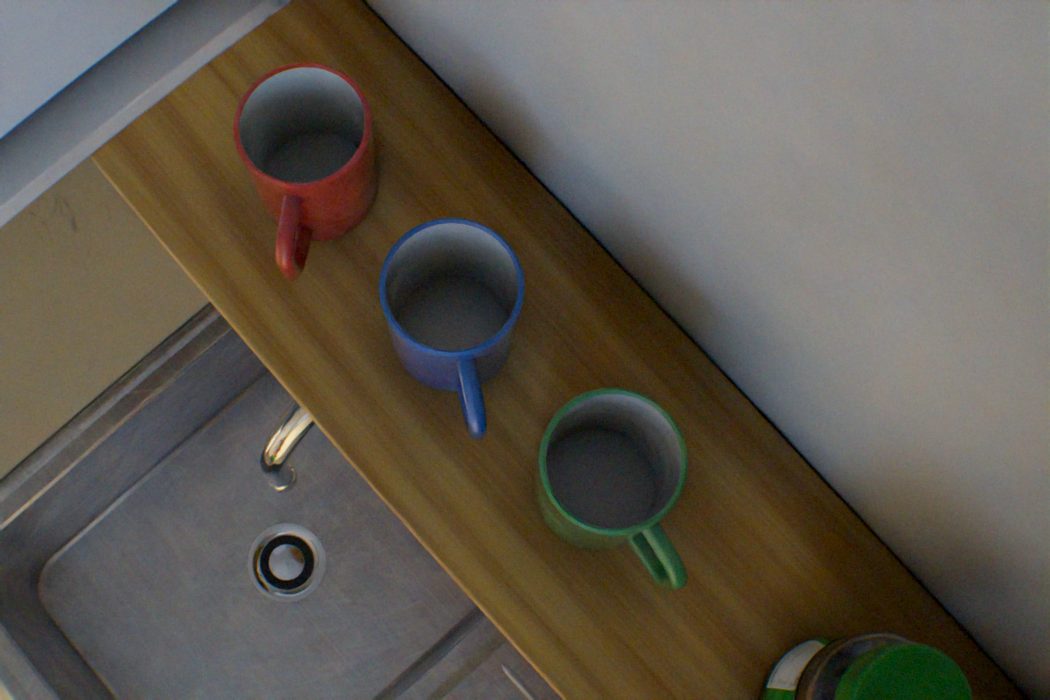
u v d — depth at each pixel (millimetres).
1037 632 672
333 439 774
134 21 966
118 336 1313
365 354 788
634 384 792
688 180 641
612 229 783
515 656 1253
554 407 786
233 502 1433
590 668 745
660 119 617
